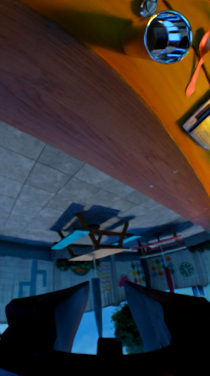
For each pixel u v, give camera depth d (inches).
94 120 7.62
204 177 16.74
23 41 3.80
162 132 8.57
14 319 2.00
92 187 79.10
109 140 8.93
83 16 4.15
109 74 5.52
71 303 2.86
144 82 7.32
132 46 4.19
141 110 7.23
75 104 6.70
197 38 4.70
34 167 61.31
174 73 6.71
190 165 11.63
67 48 4.38
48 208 95.90
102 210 105.67
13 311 2.03
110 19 4.34
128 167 11.34
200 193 16.53
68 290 3.29
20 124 7.20
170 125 10.10
